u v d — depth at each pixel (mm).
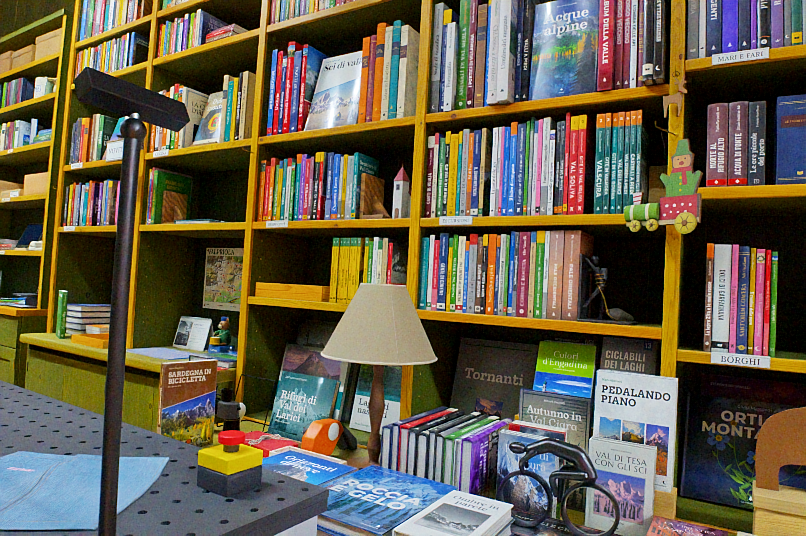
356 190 1715
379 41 1701
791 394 1294
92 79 543
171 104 630
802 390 1286
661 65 1221
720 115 1198
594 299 1583
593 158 1429
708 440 1326
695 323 1443
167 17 2304
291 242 2090
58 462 803
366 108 1718
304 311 2149
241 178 2383
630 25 1316
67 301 2670
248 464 812
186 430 1486
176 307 2436
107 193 2453
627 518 1083
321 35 1951
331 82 1858
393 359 1285
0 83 3313
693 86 1318
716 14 1219
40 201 2984
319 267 2123
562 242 1367
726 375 1398
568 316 1351
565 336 1620
